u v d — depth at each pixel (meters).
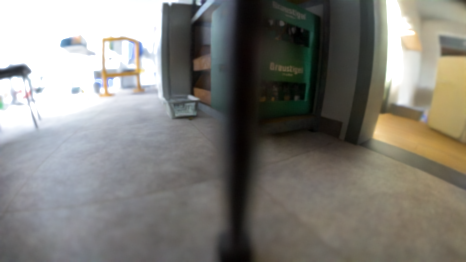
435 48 2.063
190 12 0.987
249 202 0.116
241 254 0.158
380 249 0.170
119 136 0.616
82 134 0.615
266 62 0.080
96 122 0.811
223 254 0.157
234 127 0.090
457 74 0.571
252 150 0.097
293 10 0.519
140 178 0.359
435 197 0.242
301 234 0.228
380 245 0.177
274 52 0.545
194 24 1.013
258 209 0.288
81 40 1.550
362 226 0.225
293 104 0.674
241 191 0.107
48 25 2.444
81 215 0.217
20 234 0.114
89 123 0.789
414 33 0.971
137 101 1.586
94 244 0.171
